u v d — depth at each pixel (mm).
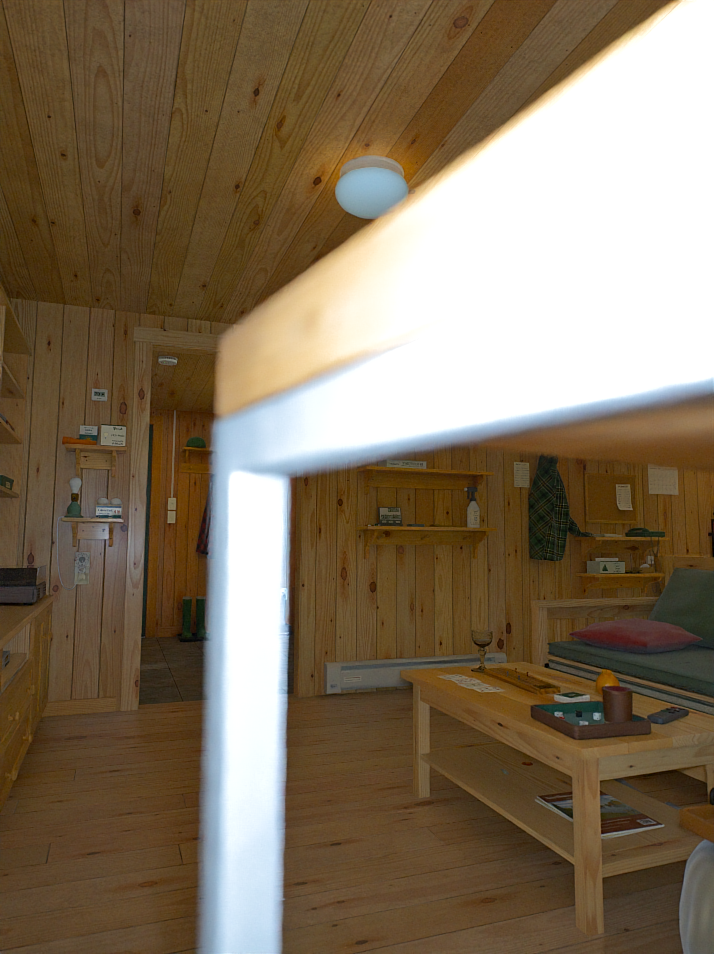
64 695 3453
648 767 1639
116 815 2184
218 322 3910
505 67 1802
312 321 205
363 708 3618
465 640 4279
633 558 4804
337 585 4017
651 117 107
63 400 3581
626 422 274
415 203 162
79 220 2677
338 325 191
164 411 6485
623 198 111
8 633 2010
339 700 3795
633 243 112
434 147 2168
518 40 1705
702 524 5059
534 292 127
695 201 101
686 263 100
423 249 158
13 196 2494
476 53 1751
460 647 4263
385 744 2972
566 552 4609
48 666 3365
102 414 3643
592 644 2949
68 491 3549
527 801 1936
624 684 2632
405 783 2491
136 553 3623
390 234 171
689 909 1258
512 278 132
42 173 2336
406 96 1922
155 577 6300
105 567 3578
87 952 1455
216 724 252
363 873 1811
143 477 3672
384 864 1862
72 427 3585
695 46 102
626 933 1539
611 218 113
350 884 1752
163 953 1453
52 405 3560
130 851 1931
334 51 1747
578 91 121
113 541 3603
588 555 4671
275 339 228
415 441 172
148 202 2532
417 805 2282
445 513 4313
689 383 108
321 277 201
